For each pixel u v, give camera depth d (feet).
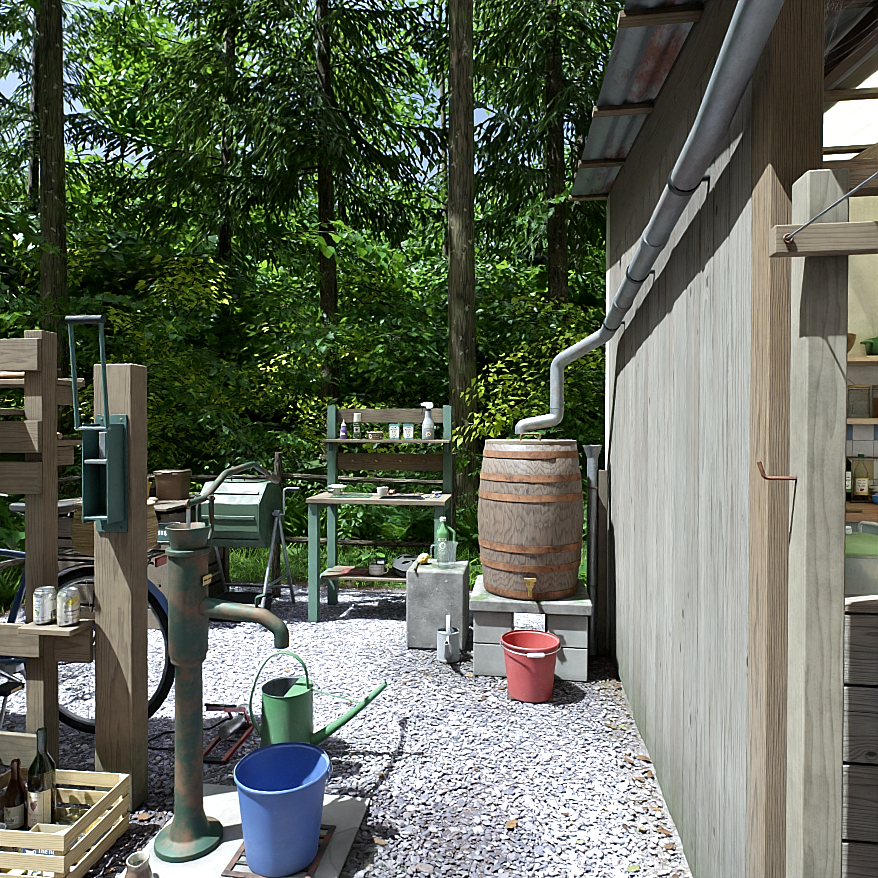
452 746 8.277
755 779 4.269
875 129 9.076
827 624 3.639
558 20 31.791
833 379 3.618
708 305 5.433
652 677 7.724
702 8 5.655
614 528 11.085
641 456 8.525
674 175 5.342
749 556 4.401
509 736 8.571
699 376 5.727
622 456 10.170
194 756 6.226
